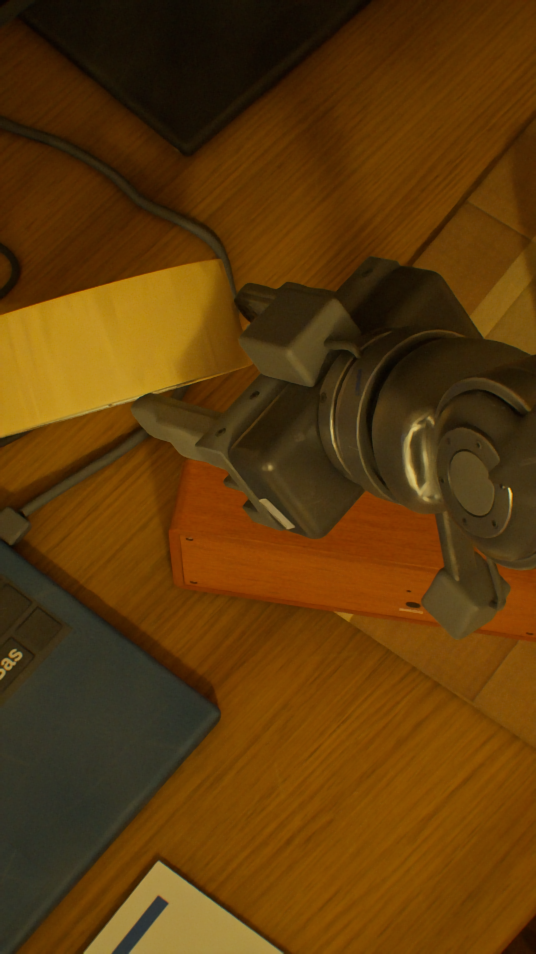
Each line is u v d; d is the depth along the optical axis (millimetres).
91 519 1207
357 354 951
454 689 1165
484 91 1309
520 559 881
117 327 1035
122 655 1162
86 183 1287
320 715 1164
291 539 1119
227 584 1173
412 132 1298
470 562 996
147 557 1199
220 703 1167
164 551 1200
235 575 1161
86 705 1152
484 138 1297
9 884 1117
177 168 1290
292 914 1125
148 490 1214
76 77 1314
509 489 860
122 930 1117
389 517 1124
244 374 1240
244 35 1310
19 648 1163
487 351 934
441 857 1136
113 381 1034
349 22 1328
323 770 1153
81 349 1033
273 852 1137
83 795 1134
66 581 1194
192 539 1131
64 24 1314
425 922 1123
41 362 1036
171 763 1141
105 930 1117
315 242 1271
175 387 1126
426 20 1328
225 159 1292
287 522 979
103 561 1198
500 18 1328
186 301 1051
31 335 1036
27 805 1132
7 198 1283
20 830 1127
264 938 1120
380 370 936
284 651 1178
